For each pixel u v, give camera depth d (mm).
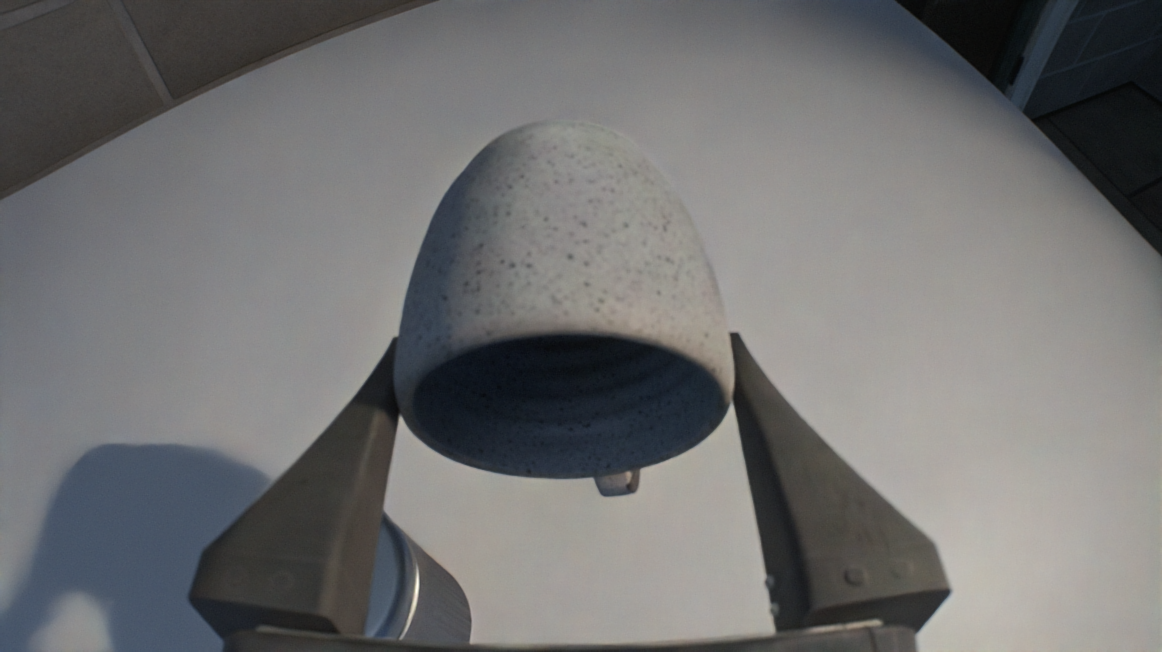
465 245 161
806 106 592
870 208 525
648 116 591
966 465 407
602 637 371
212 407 463
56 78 604
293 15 706
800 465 148
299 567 125
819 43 645
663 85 613
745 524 401
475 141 586
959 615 355
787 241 511
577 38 660
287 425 453
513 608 383
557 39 660
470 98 618
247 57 719
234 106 649
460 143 586
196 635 374
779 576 138
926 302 475
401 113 614
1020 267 488
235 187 581
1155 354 435
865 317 472
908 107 590
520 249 153
